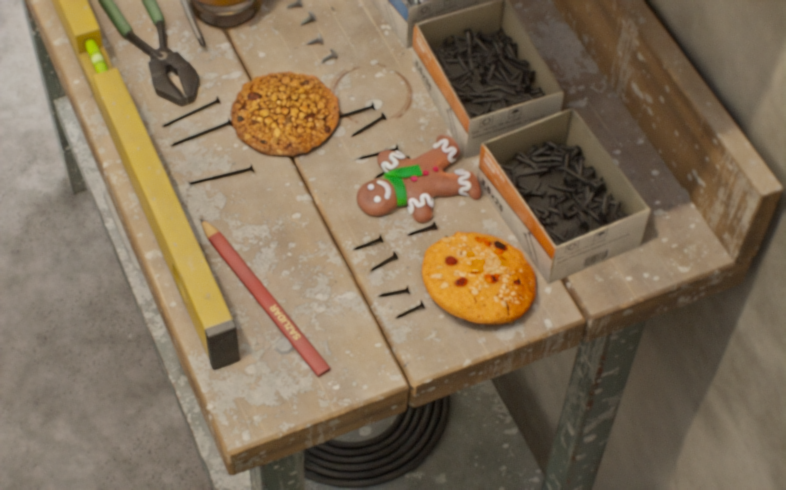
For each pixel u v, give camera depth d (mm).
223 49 1305
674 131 1191
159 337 1845
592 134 1183
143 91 1279
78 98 1276
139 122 1195
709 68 1166
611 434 1640
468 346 1133
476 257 1145
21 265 2174
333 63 1294
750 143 1145
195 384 1121
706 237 1186
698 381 1380
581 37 1296
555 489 1597
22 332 2110
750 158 1116
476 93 1234
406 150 1239
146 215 1195
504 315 1123
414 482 1730
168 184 1160
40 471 1989
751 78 1112
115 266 2171
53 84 2038
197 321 1112
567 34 1309
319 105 1250
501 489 1724
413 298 1158
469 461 1744
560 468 1557
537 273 1169
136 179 1176
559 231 1162
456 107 1212
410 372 1121
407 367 1124
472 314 1120
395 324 1145
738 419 1327
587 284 1163
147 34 1316
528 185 1186
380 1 1313
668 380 1444
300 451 1245
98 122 1261
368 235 1192
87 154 2006
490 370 1148
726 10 1113
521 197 1149
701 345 1348
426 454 1742
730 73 1138
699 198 1190
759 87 1105
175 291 1165
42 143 2300
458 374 1131
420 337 1138
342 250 1187
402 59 1295
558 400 1768
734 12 1103
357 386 1115
